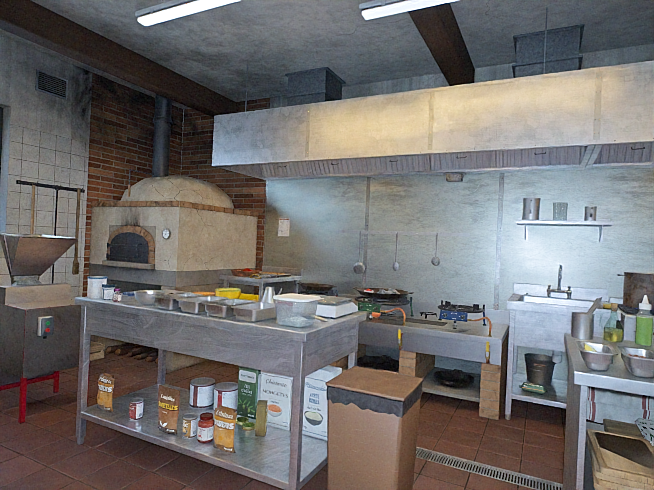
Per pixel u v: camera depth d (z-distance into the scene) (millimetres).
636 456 1449
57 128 4294
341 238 4660
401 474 1850
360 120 3551
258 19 3349
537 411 3455
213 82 4730
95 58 3685
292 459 1891
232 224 4756
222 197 4679
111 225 4497
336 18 3282
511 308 3232
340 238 4665
